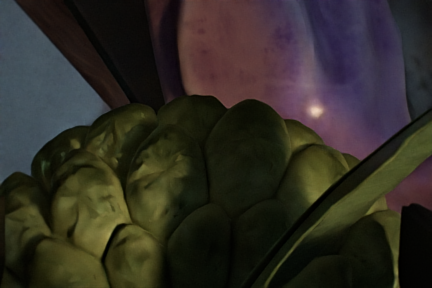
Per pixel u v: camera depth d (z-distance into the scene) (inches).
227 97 10.55
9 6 36.99
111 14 13.92
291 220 6.02
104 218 6.02
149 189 5.99
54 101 37.38
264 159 6.25
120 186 6.19
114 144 6.48
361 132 10.54
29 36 37.07
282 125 6.65
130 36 13.93
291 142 6.68
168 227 5.96
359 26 10.58
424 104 13.36
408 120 11.13
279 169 6.29
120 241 5.91
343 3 10.61
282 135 6.55
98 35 14.03
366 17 10.66
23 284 6.23
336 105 10.46
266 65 10.41
